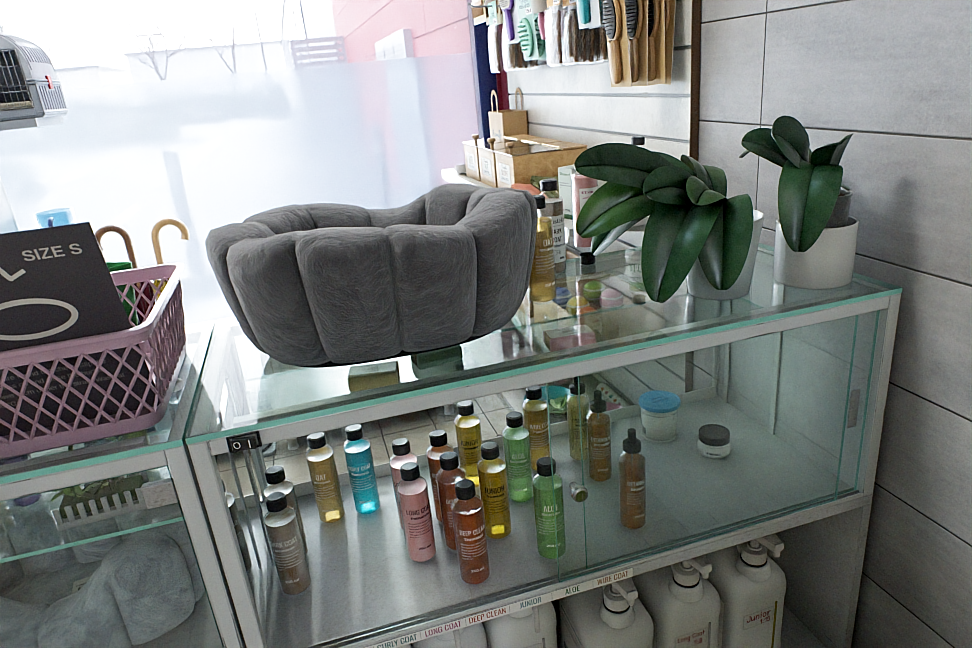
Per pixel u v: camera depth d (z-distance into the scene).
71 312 0.755
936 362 1.013
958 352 0.975
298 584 1.044
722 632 1.265
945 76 0.916
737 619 1.226
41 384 0.794
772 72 1.235
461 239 0.848
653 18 1.423
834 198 0.971
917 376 1.051
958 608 1.056
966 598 1.038
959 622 1.059
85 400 0.764
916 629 1.147
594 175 0.950
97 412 0.838
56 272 0.724
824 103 1.130
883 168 1.041
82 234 0.710
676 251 0.979
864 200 1.088
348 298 0.828
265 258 0.809
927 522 1.084
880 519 1.181
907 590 1.151
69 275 0.730
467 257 0.855
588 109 1.954
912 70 0.962
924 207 0.985
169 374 0.880
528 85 2.383
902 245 1.034
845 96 1.085
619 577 1.047
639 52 1.461
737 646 1.249
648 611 1.228
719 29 1.357
